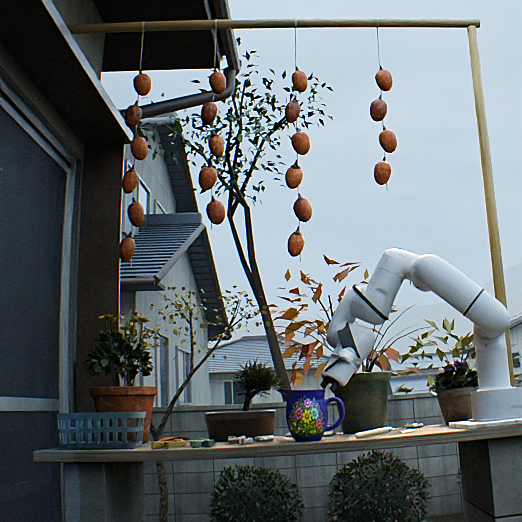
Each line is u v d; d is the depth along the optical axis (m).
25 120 2.063
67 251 2.418
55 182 2.355
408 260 1.820
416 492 6.776
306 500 6.573
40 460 1.427
